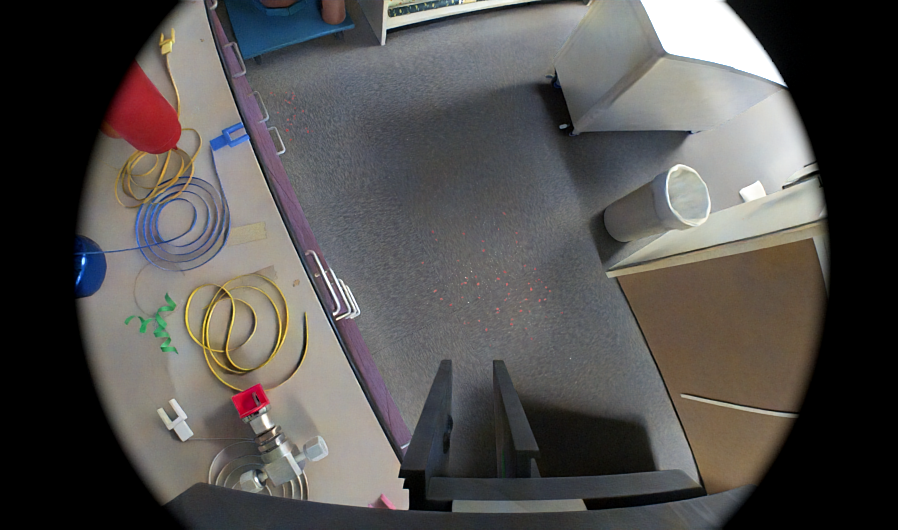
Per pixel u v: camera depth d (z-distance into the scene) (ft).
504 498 0.177
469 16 5.023
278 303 1.089
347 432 1.075
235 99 1.157
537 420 4.247
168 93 1.098
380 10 4.051
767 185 6.162
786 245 2.496
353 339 2.576
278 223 1.128
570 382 4.433
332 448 1.055
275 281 1.098
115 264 0.975
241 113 1.156
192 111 1.112
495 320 4.329
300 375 1.070
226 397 1.005
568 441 4.297
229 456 0.976
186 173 1.078
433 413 0.261
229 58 2.450
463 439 4.000
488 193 4.591
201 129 1.111
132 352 0.951
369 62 4.501
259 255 1.098
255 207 1.118
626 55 3.393
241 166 1.127
